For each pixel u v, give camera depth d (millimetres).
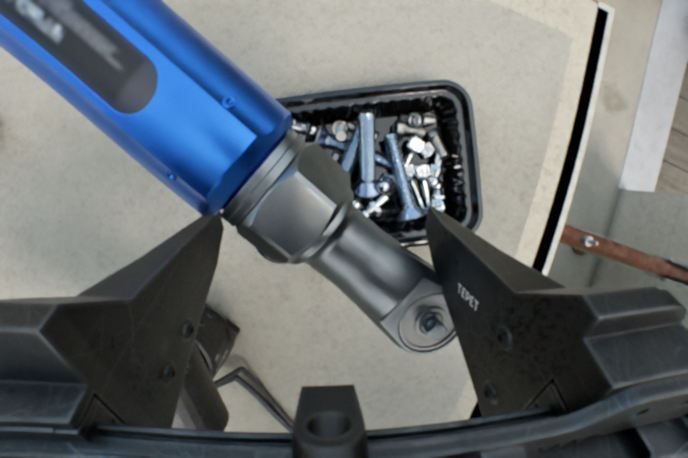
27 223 270
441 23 257
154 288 78
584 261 1195
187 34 80
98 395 56
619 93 1105
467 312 101
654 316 55
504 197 280
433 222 122
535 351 71
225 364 294
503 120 270
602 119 1118
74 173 265
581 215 1168
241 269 282
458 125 239
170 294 86
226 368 295
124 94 71
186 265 94
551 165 277
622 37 1073
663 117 1119
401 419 308
